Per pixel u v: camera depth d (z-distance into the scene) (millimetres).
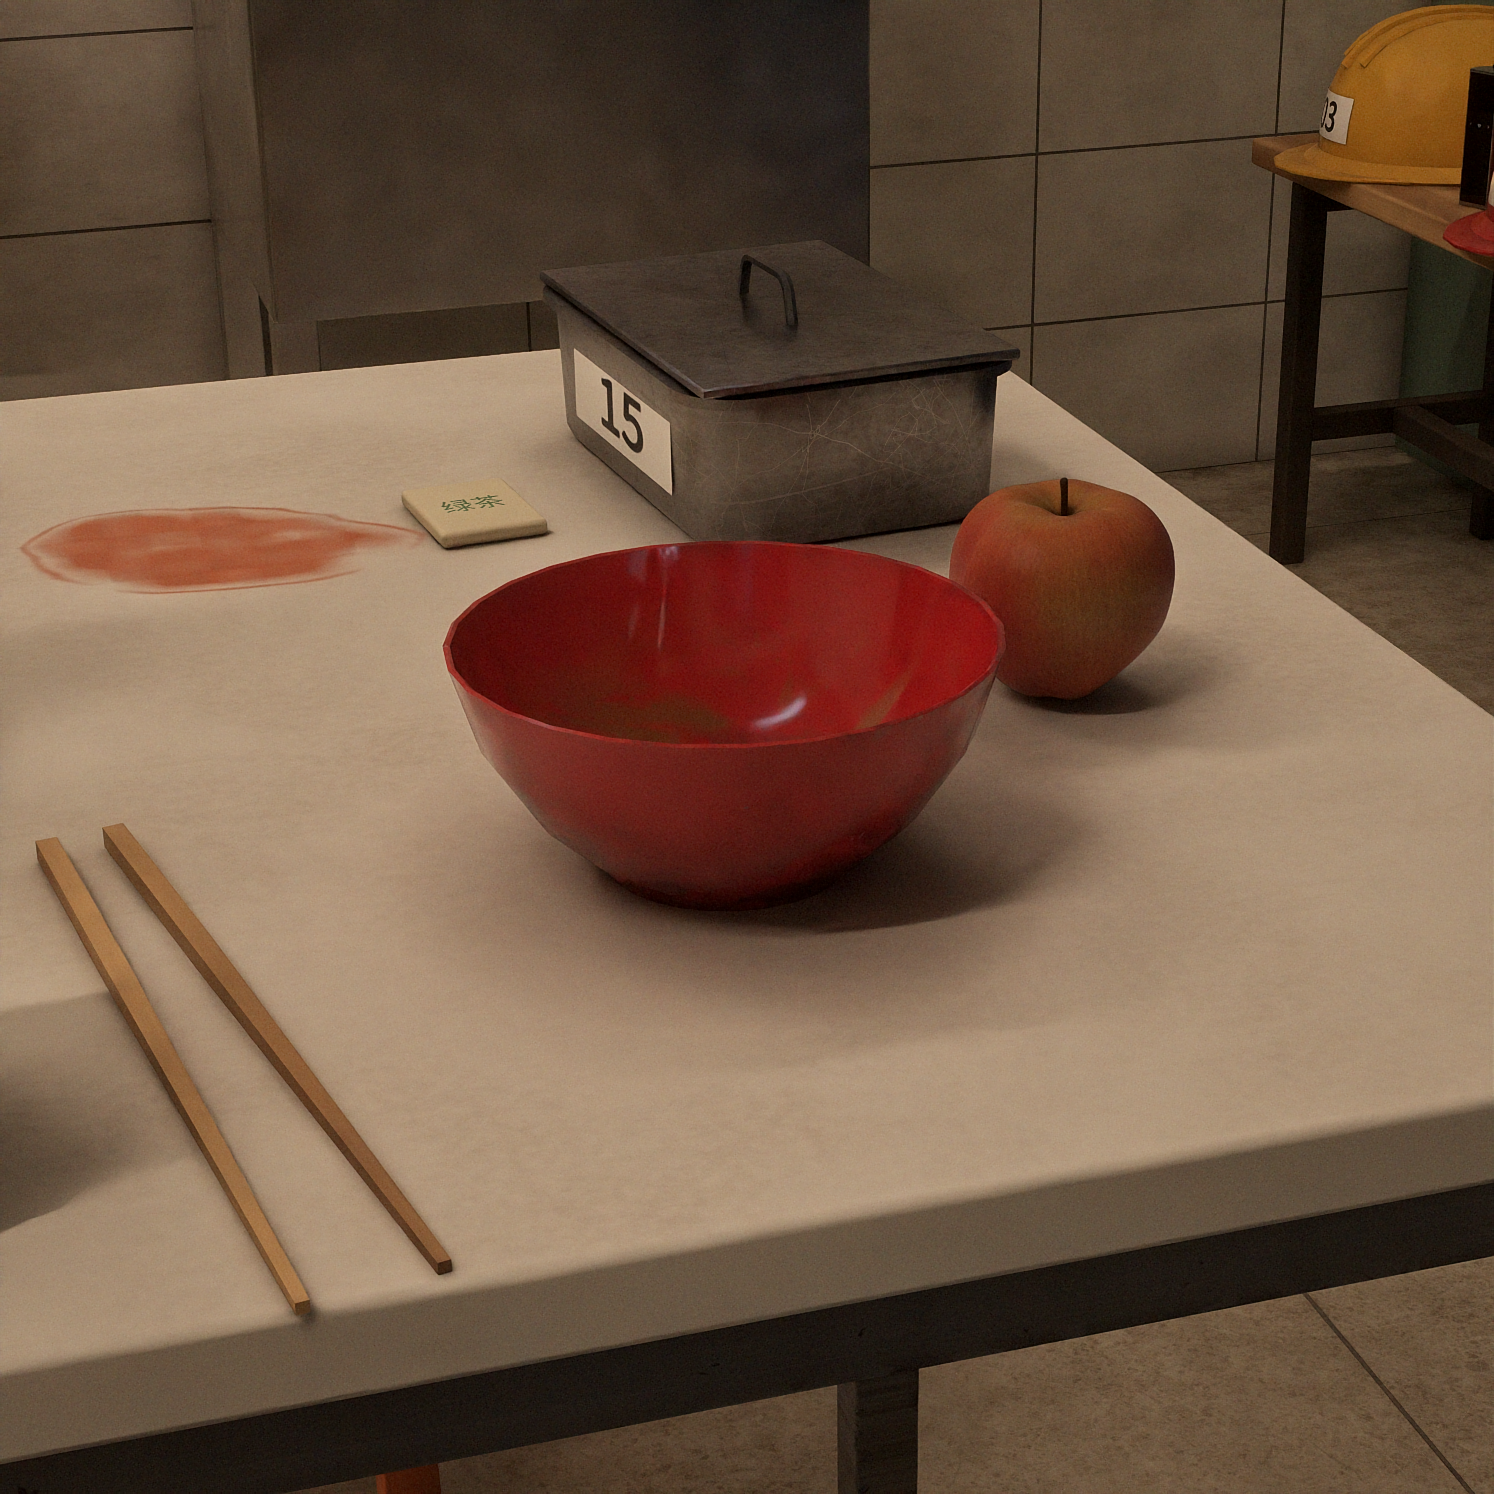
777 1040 684
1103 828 790
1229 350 3388
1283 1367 1781
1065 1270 669
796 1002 701
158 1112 658
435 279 2533
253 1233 606
